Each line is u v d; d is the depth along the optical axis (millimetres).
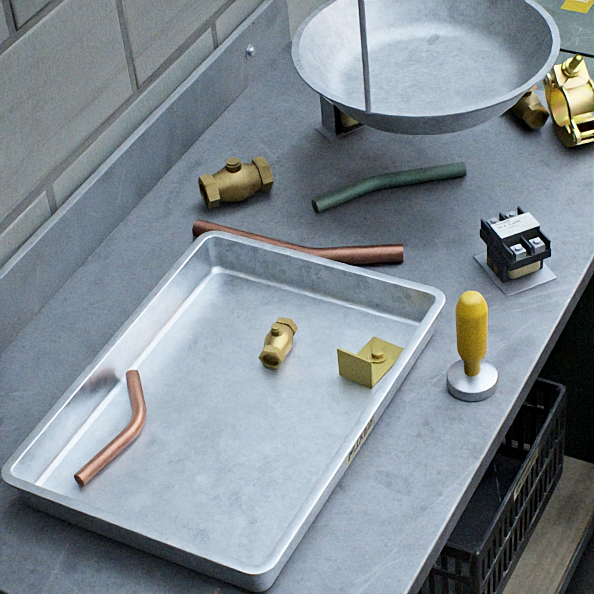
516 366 1622
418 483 1506
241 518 1487
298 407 1599
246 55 2072
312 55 1844
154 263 1816
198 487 1524
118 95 1851
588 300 2294
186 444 1572
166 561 1457
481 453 1529
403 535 1456
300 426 1577
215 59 1998
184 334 1706
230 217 1872
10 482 1488
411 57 1890
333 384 1621
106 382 1631
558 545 2262
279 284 1755
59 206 1795
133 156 1871
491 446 1543
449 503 1482
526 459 2136
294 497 1502
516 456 2390
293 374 1639
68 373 1679
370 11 1921
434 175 1878
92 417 1614
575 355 2381
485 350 1565
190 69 1996
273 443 1562
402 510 1481
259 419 1591
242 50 2060
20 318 1732
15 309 1719
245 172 1868
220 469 1540
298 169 1938
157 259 1821
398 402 1597
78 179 1818
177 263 1732
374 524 1470
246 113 2049
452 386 1589
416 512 1477
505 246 1689
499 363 1628
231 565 1383
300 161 1951
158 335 1705
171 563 1455
